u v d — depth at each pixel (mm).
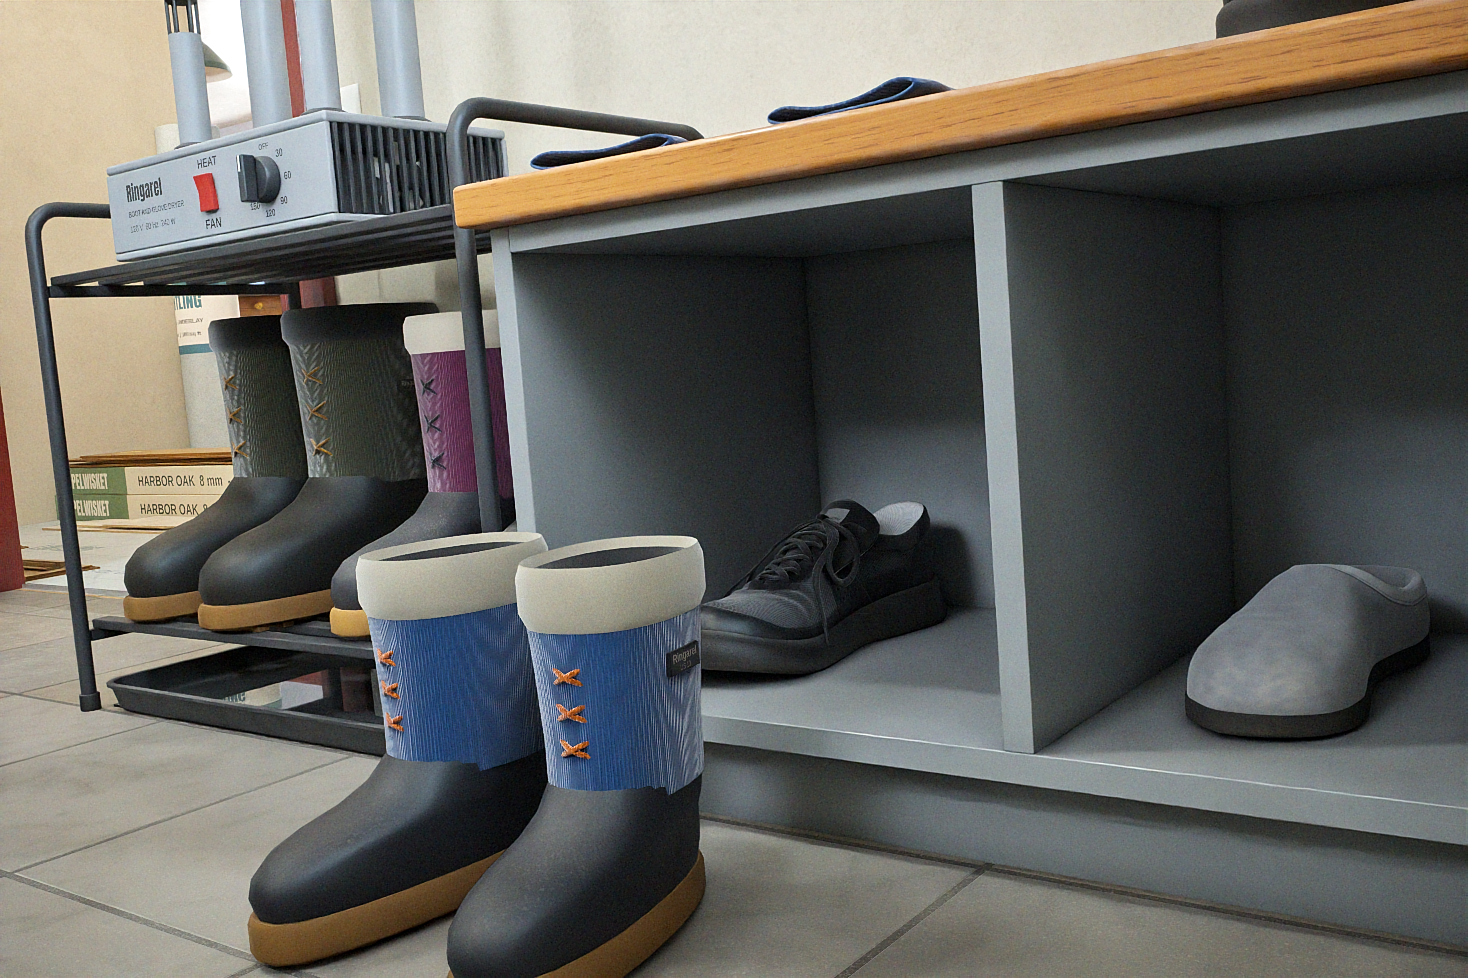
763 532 1231
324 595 1367
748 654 983
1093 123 699
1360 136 679
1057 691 812
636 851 742
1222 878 775
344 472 1420
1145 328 928
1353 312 1008
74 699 1536
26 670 1724
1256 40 644
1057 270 813
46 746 1335
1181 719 833
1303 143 690
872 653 1071
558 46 1441
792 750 888
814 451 1297
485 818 853
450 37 1534
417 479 1471
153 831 1050
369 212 1391
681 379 1138
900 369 1238
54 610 2204
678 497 1135
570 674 747
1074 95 699
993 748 803
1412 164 841
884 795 904
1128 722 835
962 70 1175
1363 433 1014
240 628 1321
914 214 923
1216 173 805
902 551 1132
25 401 3785
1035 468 788
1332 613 823
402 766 841
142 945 834
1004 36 1149
